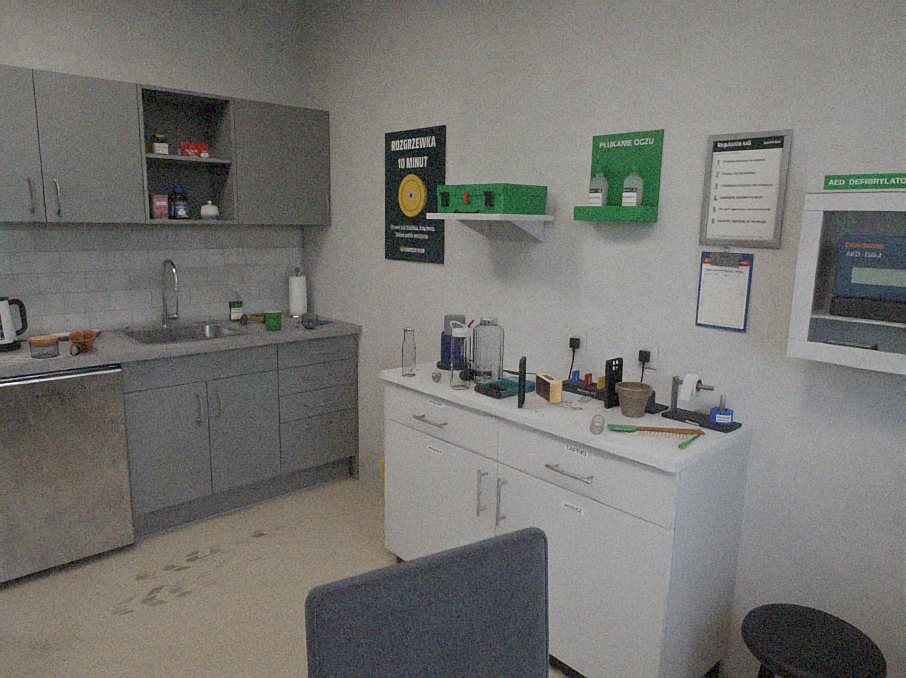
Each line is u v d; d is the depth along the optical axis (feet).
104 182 9.379
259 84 11.784
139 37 10.351
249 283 12.186
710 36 6.471
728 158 6.452
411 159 10.038
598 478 6.229
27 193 8.770
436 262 9.868
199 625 7.814
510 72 8.437
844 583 6.102
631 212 6.990
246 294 12.178
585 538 6.428
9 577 8.436
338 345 11.508
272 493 11.291
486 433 7.325
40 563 8.659
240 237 11.935
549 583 6.857
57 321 10.134
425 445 8.183
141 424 9.408
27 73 8.574
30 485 8.442
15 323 9.763
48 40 9.546
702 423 6.496
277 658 7.259
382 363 11.294
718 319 6.692
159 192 10.801
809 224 5.400
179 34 10.745
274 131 11.006
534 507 6.898
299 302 12.375
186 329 11.146
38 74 8.657
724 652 6.987
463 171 9.284
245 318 11.358
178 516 10.208
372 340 11.444
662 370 7.275
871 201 5.053
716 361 6.795
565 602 6.718
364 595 3.081
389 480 8.865
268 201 11.119
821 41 5.752
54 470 8.607
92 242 10.301
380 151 10.675
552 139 8.055
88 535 9.017
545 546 3.649
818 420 6.115
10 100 8.494
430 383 8.032
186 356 9.704
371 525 10.430
